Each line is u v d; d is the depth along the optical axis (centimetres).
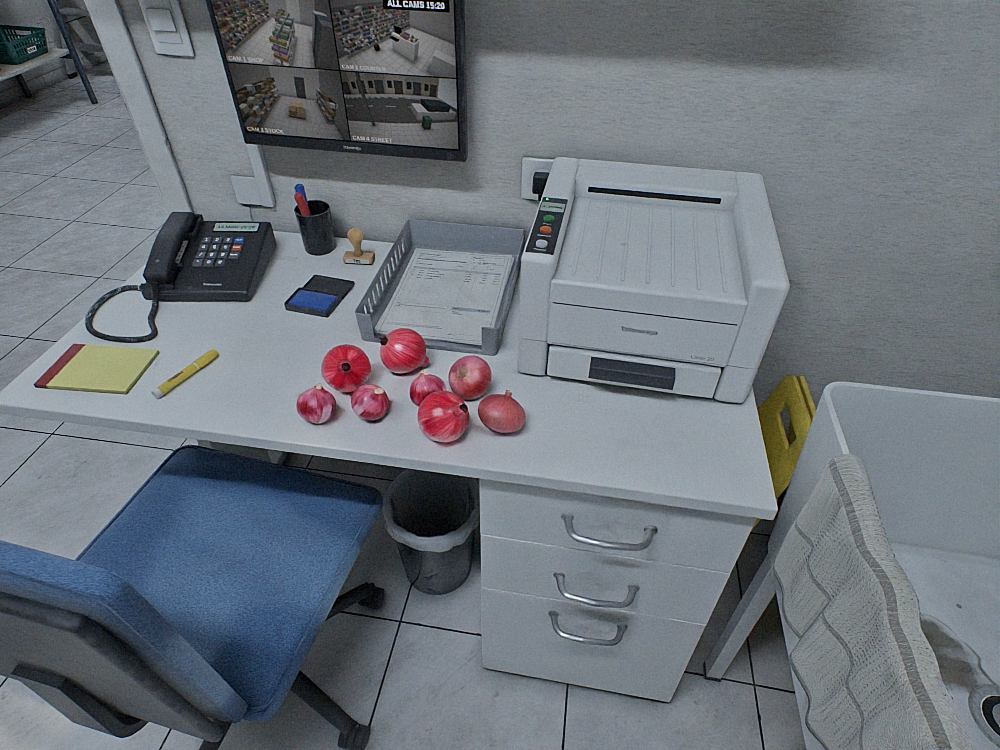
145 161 345.2
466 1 105.7
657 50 105.7
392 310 117.7
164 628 68.3
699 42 103.9
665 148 115.9
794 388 123.1
